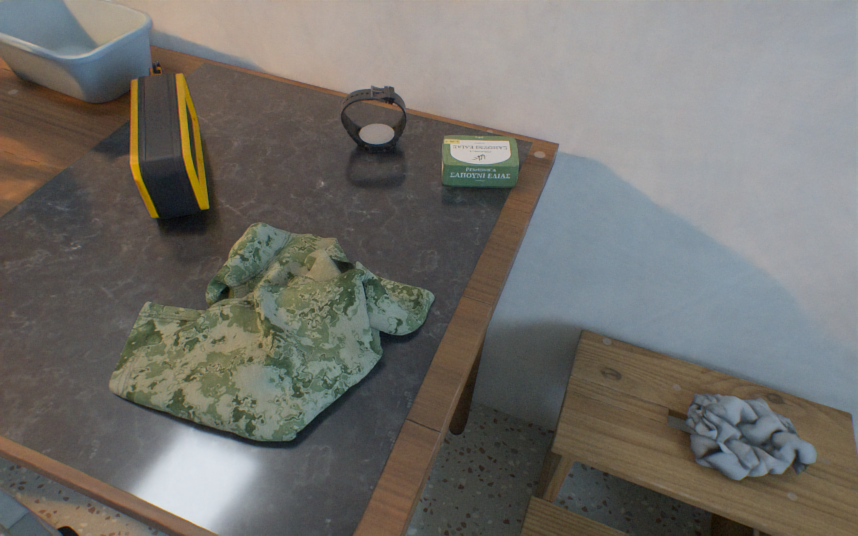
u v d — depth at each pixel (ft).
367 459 1.559
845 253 2.459
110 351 1.783
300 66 2.867
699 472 2.703
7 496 3.081
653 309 3.089
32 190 2.282
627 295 3.089
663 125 2.369
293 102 2.715
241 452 1.570
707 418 2.727
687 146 2.393
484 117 2.660
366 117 2.642
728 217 2.546
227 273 1.874
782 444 2.635
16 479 4.058
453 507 3.942
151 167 1.977
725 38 2.066
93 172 2.354
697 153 2.397
